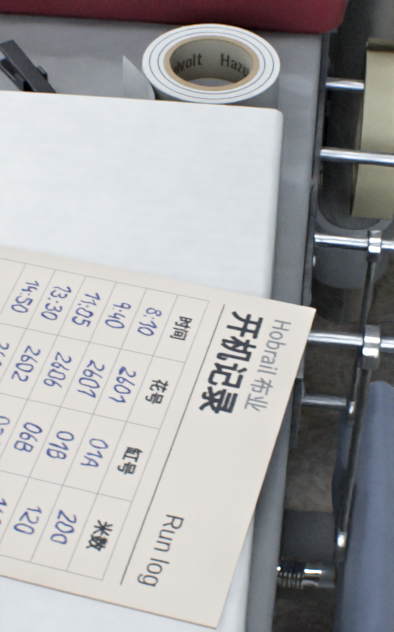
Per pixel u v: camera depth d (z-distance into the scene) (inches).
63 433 20.36
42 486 19.70
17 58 28.52
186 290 22.36
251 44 28.09
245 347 21.56
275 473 22.01
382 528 37.77
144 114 25.47
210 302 22.19
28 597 18.53
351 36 42.59
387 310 67.94
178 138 25.02
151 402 20.78
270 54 27.86
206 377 21.13
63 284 22.41
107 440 20.29
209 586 18.63
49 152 24.71
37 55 29.33
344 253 47.95
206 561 18.90
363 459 39.72
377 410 40.43
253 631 20.06
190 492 19.68
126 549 19.01
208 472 19.92
